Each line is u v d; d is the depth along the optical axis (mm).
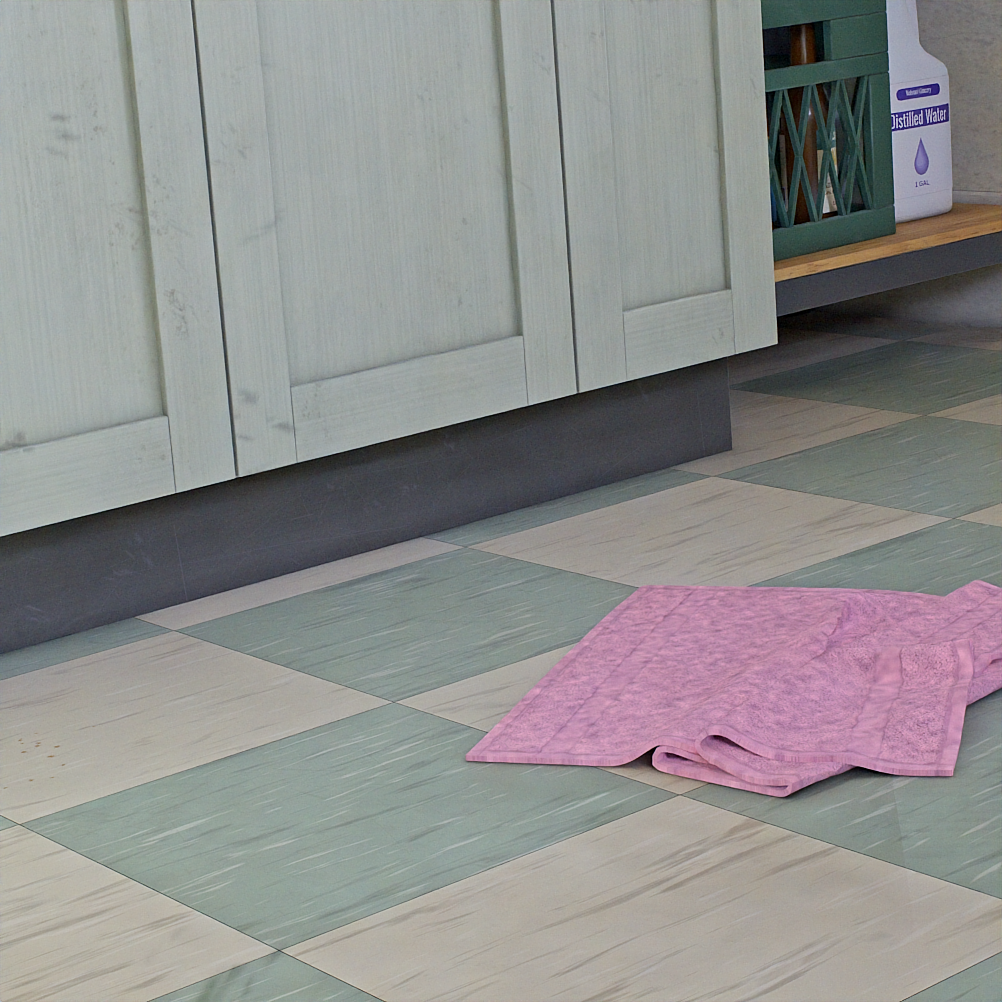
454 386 2181
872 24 2749
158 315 1985
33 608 2026
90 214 1946
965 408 2602
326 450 2102
